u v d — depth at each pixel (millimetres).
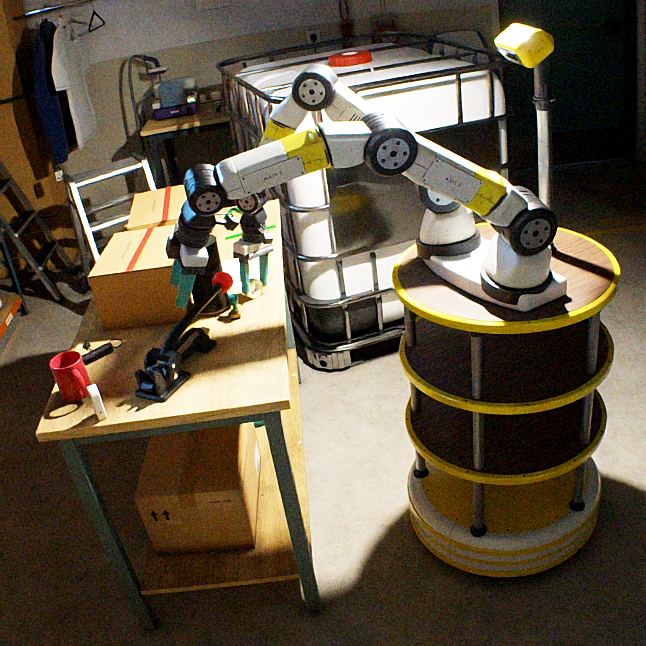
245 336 1875
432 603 2003
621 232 3942
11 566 2312
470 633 1890
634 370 2820
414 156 1342
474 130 2792
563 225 4114
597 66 4640
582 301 1611
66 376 1673
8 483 2714
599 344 1845
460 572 2088
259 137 2949
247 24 4294
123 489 2617
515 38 1550
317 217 2804
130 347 1905
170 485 1977
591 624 1840
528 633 1855
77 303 4063
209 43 4334
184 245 1385
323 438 2739
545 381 1742
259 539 2080
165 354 1695
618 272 1708
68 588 2207
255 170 1295
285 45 4376
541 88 1626
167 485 1978
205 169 1316
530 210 1482
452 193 1424
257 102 2854
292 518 1830
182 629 2027
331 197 2732
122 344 1925
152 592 1954
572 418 1954
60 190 4529
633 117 4761
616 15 4463
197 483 1971
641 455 2391
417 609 1992
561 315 1573
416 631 1925
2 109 4031
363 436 2717
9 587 2226
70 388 1690
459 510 2044
